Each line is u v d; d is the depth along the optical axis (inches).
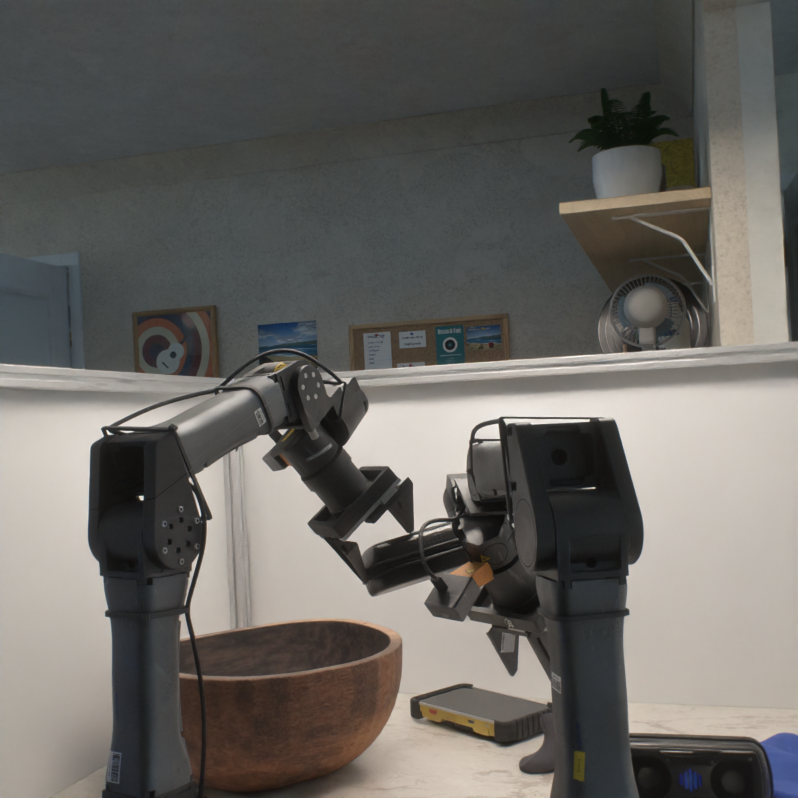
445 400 70.72
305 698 50.66
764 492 64.10
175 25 102.66
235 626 74.55
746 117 72.17
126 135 139.17
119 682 34.46
